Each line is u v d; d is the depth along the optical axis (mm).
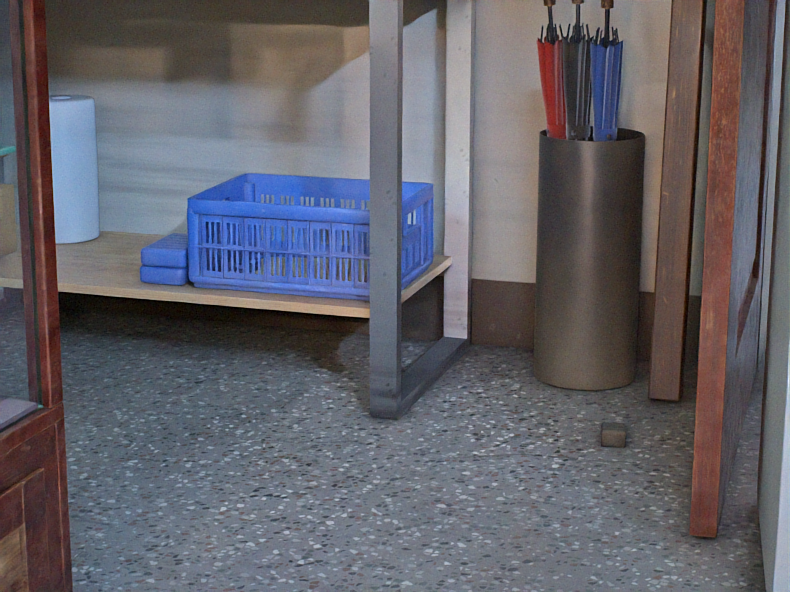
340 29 3420
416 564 2368
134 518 2533
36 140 1822
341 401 3103
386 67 2836
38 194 1837
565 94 3057
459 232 3373
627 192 3094
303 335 3548
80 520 2524
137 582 2303
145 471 2734
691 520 2447
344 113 3460
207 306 3660
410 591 2278
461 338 3421
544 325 3186
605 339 3146
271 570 2345
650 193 3302
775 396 2249
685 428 2955
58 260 3343
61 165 3447
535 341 3234
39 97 1816
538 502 2604
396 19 2811
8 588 1831
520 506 2587
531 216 3388
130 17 3558
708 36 3196
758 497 2552
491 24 3321
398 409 2992
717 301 2360
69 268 3275
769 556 2210
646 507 2584
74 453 2818
